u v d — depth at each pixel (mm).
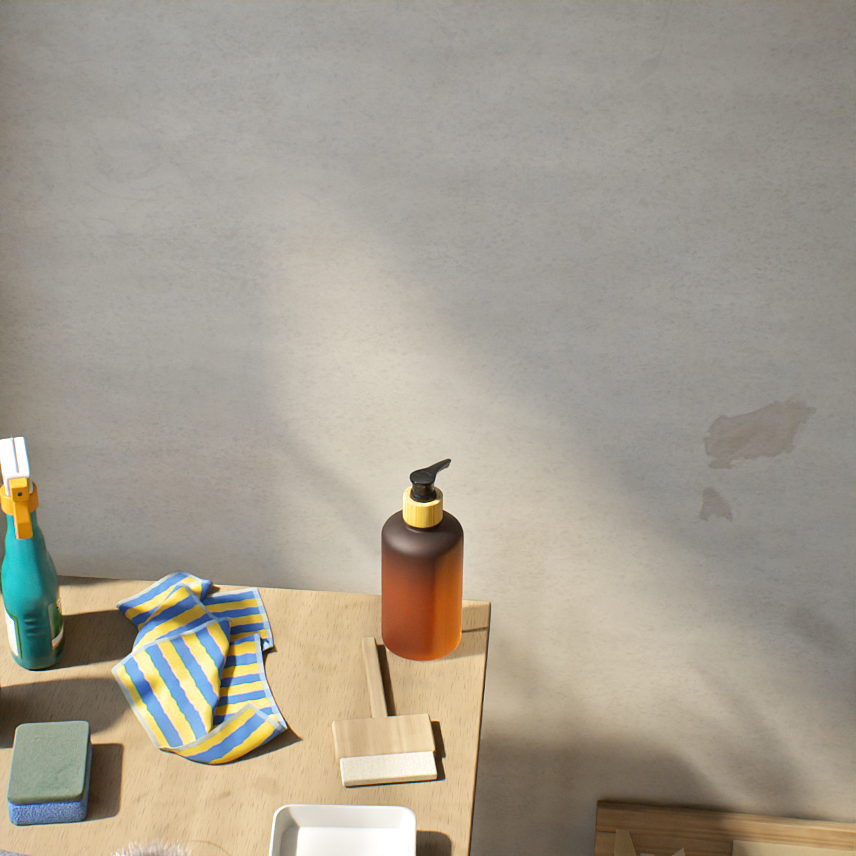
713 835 2064
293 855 1575
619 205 1713
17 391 1881
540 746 2064
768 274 1736
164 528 1954
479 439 1861
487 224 1736
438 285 1774
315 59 1666
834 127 1656
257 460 1898
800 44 1619
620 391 1817
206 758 1680
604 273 1751
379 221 1744
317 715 1743
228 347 1831
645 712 2025
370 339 1812
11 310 1832
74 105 1711
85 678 1785
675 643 1972
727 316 1763
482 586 1956
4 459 1694
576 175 1702
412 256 1760
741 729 2025
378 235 1752
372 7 1636
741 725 2022
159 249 1781
